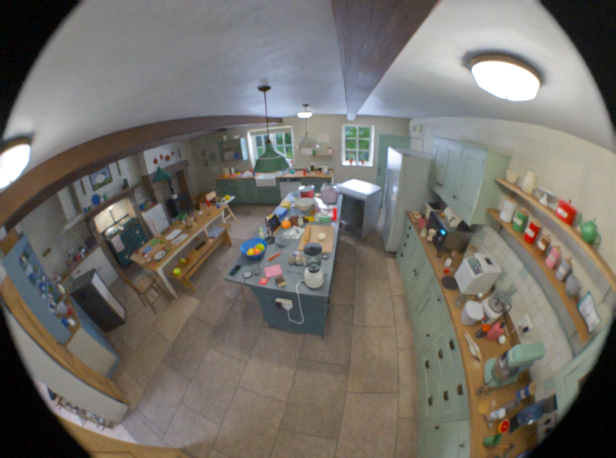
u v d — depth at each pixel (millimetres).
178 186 4953
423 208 2417
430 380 1005
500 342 630
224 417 964
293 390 1319
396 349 1610
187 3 113
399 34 178
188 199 5255
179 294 2374
